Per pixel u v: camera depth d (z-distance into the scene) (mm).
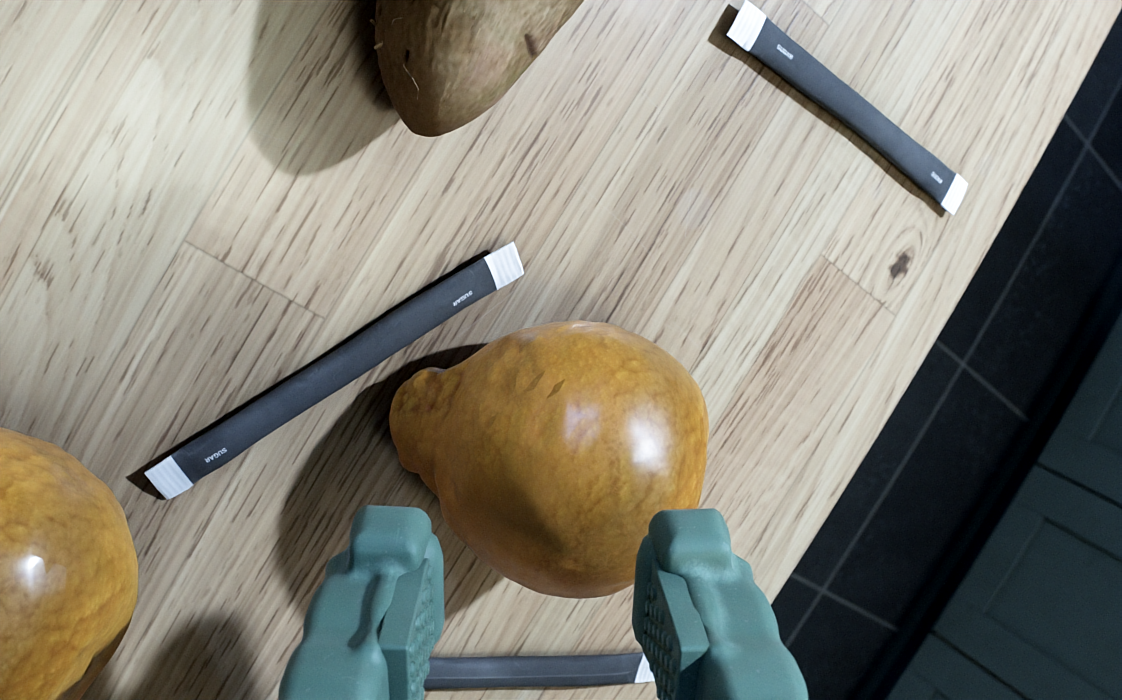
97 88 246
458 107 245
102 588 223
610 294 321
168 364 273
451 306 294
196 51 254
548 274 311
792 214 340
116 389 269
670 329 333
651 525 227
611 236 316
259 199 271
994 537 1638
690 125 316
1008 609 1571
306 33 263
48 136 245
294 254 279
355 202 282
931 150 357
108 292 262
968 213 372
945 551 1766
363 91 274
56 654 213
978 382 1680
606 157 308
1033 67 366
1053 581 1534
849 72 334
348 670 189
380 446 305
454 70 238
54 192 249
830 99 326
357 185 281
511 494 260
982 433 1720
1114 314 1715
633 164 312
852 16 328
